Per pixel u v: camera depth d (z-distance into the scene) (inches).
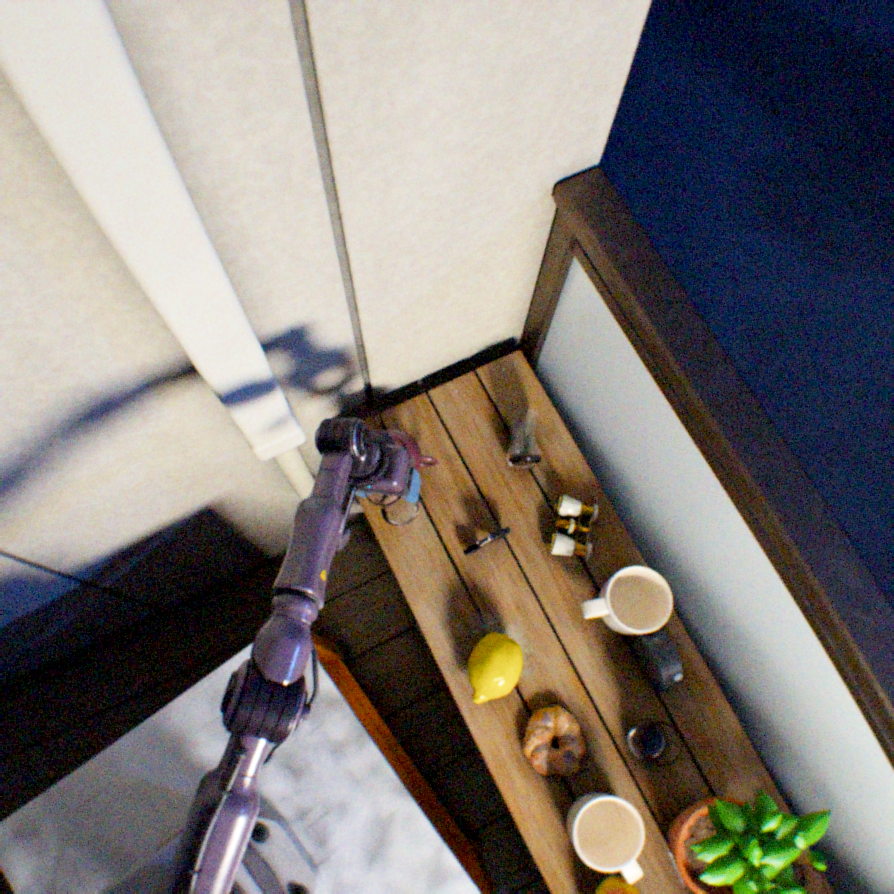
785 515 32.32
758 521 35.44
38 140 21.43
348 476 37.74
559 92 31.24
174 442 43.02
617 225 36.59
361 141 28.27
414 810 43.15
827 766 40.01
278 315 36.26
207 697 44.67
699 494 40.40
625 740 44.40
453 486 48.87
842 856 42.71
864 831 38.80
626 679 45.49
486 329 49.77
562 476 49.34
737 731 44.75
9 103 19.81
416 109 28.13
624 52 30.82
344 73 24.94
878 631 30.88
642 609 46.58
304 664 29.62
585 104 32.84
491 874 67.69
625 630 43.69
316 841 42.43
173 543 58.13
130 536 52.62
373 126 27.86
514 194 36.64
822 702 37.64
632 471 47.53
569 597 46.90
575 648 45.96
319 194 29.83
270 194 28.49
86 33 16.76
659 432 41.53
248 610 74.30
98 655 72.44
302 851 41.25
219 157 25.63
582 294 42.87
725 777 43.91
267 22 21.75
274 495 59.30
